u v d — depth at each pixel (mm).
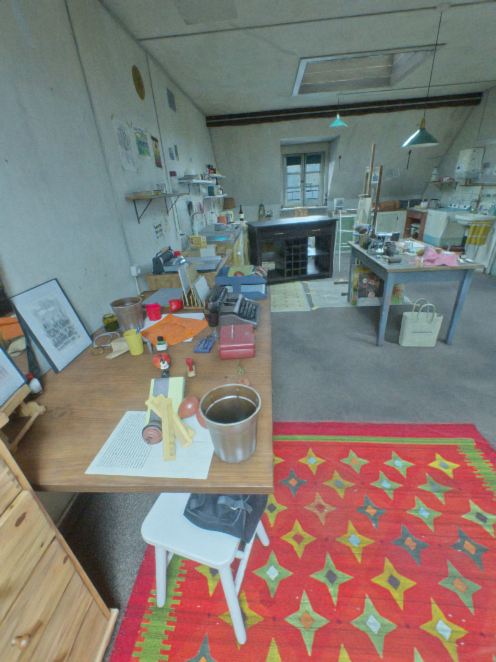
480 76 3619
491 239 4245
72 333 1335
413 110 4568
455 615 1002
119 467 773
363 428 1785
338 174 5661
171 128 2977
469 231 4208
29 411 962
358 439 1711
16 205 1125
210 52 2513
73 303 1430
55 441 871
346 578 1115
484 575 1097
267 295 1931
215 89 3438
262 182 5832
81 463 793
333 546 1216
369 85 3702
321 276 4772
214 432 716
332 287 4227
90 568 1201
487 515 1288
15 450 844
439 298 3606
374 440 1697
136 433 880
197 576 1150
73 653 808
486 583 1075
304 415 1921
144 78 2353
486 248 4349
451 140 5025
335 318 3263
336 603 1051
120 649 977
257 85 3400
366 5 1991
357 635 973
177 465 767
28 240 1176
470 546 1186
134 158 2129
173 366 1209
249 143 5068
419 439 1684
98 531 1332
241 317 1516
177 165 3135
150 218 2383
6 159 1089
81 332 1391
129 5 1822
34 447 855
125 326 1500
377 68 3624
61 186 1373
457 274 2338
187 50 2450
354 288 3507
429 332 2545
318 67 3649
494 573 1101
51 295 1266
